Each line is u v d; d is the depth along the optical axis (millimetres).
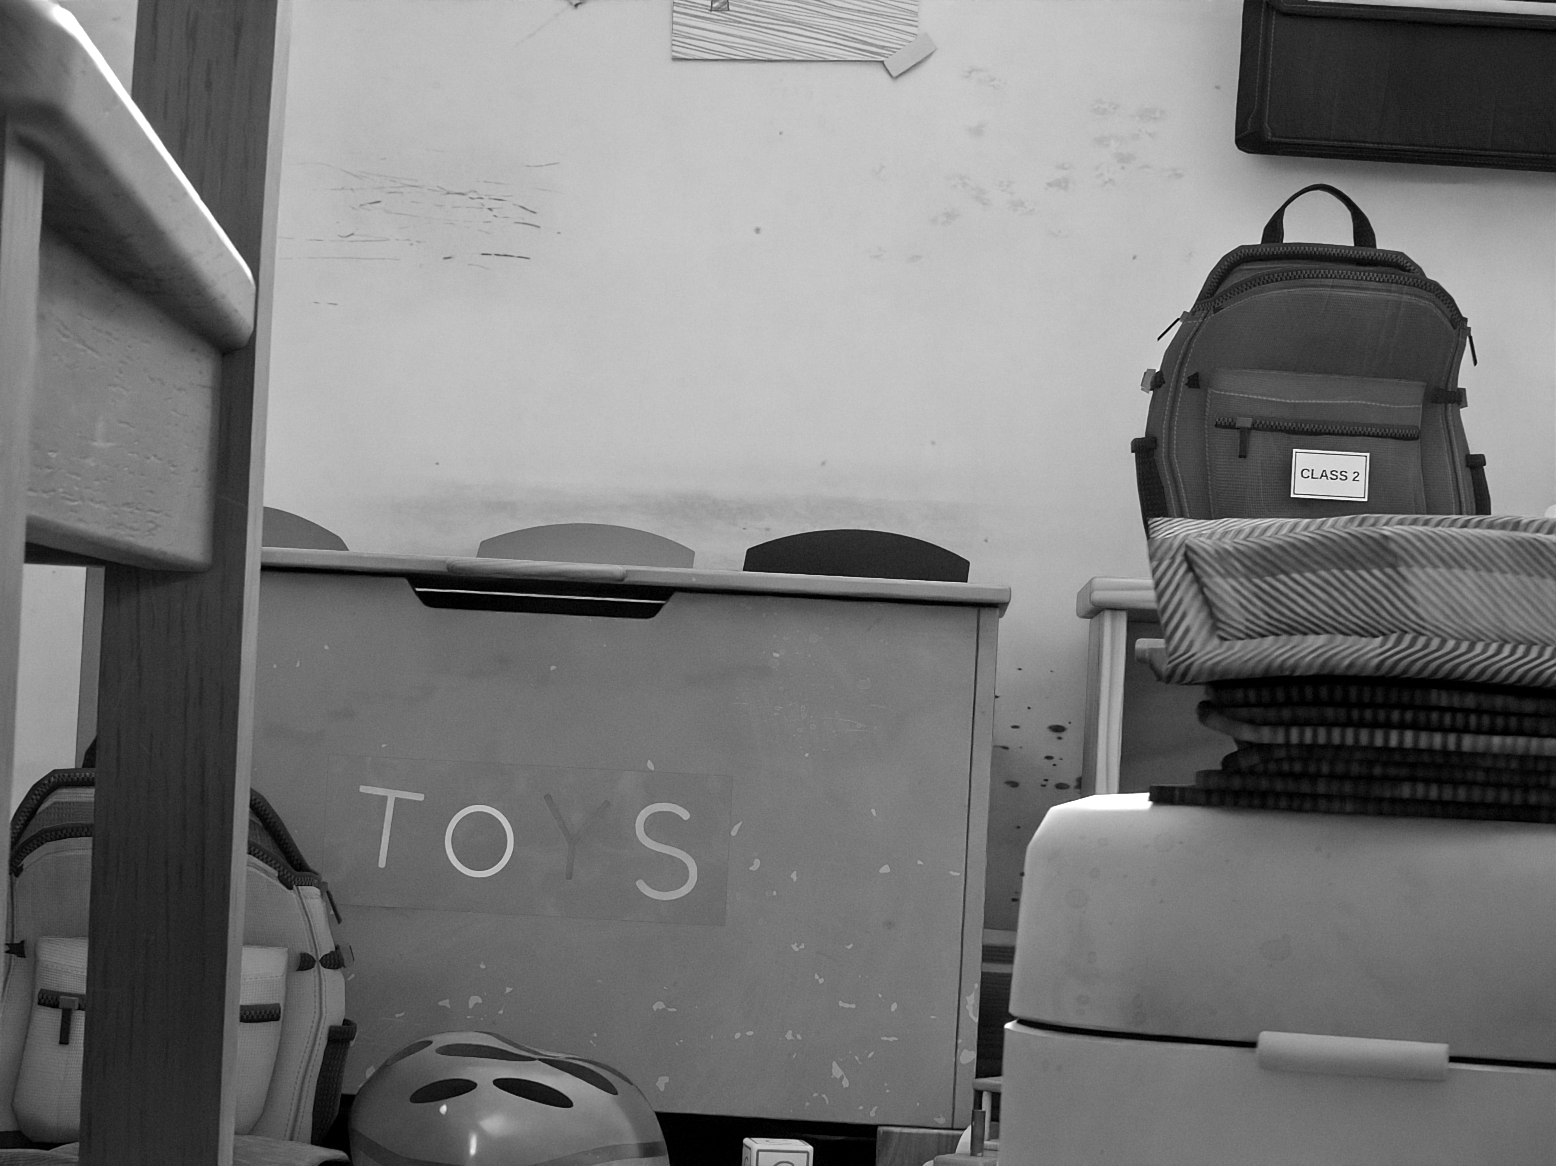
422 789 2987
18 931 2793
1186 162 3435
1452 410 3215
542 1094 2782
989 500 3433
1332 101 3360
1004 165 3442
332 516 3458
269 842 2914
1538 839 860
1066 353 3434
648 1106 2815
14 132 589
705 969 2973
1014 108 3443
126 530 824
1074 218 3438
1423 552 890
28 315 609
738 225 3451
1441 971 859
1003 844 3422
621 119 3458
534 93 3463
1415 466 3186
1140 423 3429
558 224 3458
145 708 979
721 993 2972
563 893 2979
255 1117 2799
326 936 2830
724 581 2962
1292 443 3166
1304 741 862
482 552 3294
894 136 3447
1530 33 3347
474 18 3467
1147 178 3436
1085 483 3430
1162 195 3435
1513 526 912
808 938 2970
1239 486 3160
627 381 3451
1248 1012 868
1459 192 3423
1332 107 3361
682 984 2973
